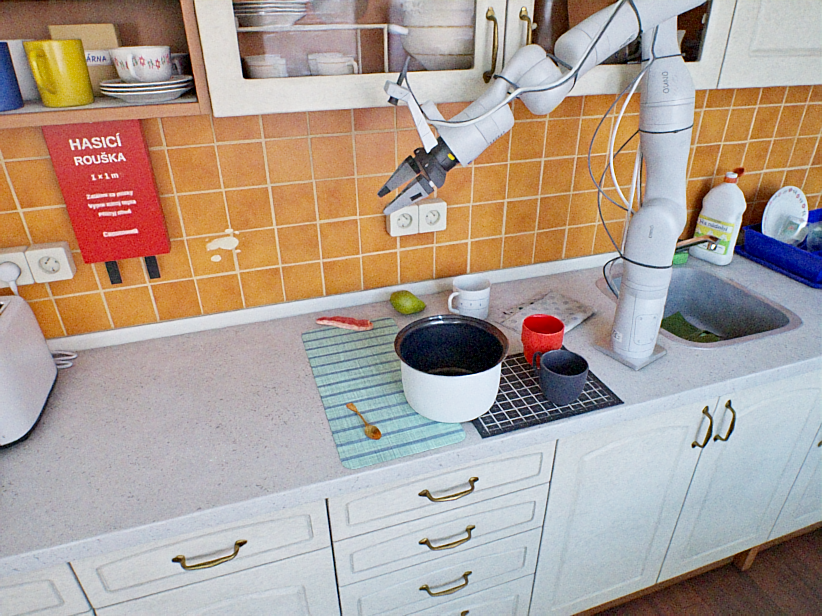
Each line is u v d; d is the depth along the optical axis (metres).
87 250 1.100
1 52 0.770
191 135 1.106
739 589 1.583
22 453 0.923
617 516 1.223
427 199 1.337
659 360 1.154
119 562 0.831
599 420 1.010
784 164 1.667
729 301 1.488
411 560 1.057
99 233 1.093
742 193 1.506
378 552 1.014
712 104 1.478
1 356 0.897
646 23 0.835
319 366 1.147
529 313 1.325
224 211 1.198
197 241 1.208
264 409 1.025
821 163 1.717
